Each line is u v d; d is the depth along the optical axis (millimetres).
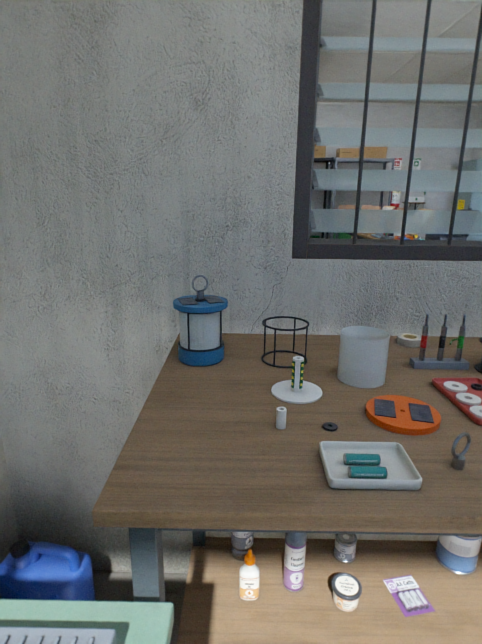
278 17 992
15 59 1022
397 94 1076
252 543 1244
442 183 1142
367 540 1321
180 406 767
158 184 1097
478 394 822
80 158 1082
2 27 1003
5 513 1331
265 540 1316
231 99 1041
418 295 1171
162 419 722
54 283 1172
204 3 986
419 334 1202
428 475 586
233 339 1124
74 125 1061
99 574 1430
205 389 835
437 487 562
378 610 1098
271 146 1069
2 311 1196
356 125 6794
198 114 1051
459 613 1093
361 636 1033
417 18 3516
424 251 1137
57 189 1103
